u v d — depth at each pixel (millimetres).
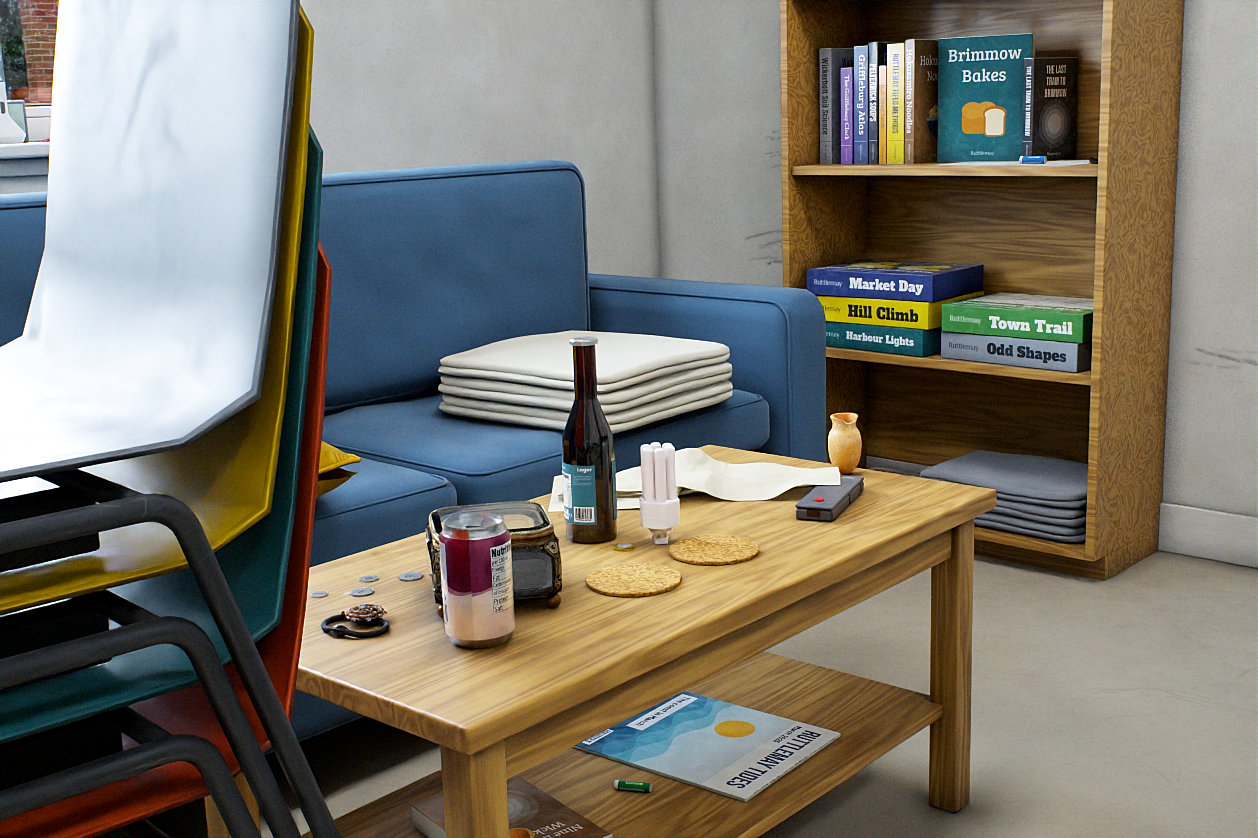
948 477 2919
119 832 1024
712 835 1540
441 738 1179
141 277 1126
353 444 2282
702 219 3606
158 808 960
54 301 1233
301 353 1001
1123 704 2190
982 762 2014
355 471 2055
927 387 3230
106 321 1158
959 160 2934
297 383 1005
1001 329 2787
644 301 2776
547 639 1345
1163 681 2271
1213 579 2739
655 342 2457
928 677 2318
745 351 2613
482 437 2252
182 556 958
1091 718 2145
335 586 1520
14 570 964
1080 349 2685
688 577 1510
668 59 3592
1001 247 3046
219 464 1042
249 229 1000
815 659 2410
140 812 951
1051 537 2776
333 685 1267
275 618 1009
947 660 1836
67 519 859
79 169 1212
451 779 1212
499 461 2125
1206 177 2738
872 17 3162
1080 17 2842
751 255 3520
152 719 1102
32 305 1262
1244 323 2737
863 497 1795
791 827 1851
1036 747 2055
